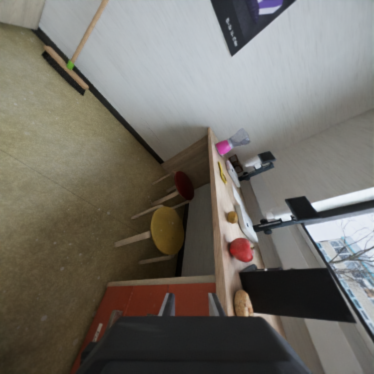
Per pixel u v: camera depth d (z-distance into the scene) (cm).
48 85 92.2
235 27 85.9
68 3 87.6
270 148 137.3
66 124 91.7
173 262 120.9
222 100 114.0
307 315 33.4
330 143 108.5
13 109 71.9
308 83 100.5
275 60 94.4
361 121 104.7
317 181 95.9
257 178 124.3
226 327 7.4
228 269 40.4
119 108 127.9
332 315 31.2
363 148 91.6
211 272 99.8
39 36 99.6
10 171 62.2
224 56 95.9
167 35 92.2
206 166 158.0
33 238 59.8
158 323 7.8
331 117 113.3
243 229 68.9
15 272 52.7
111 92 119.5
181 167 163.1
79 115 102.4
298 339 58.7
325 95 104.1
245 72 100.4
